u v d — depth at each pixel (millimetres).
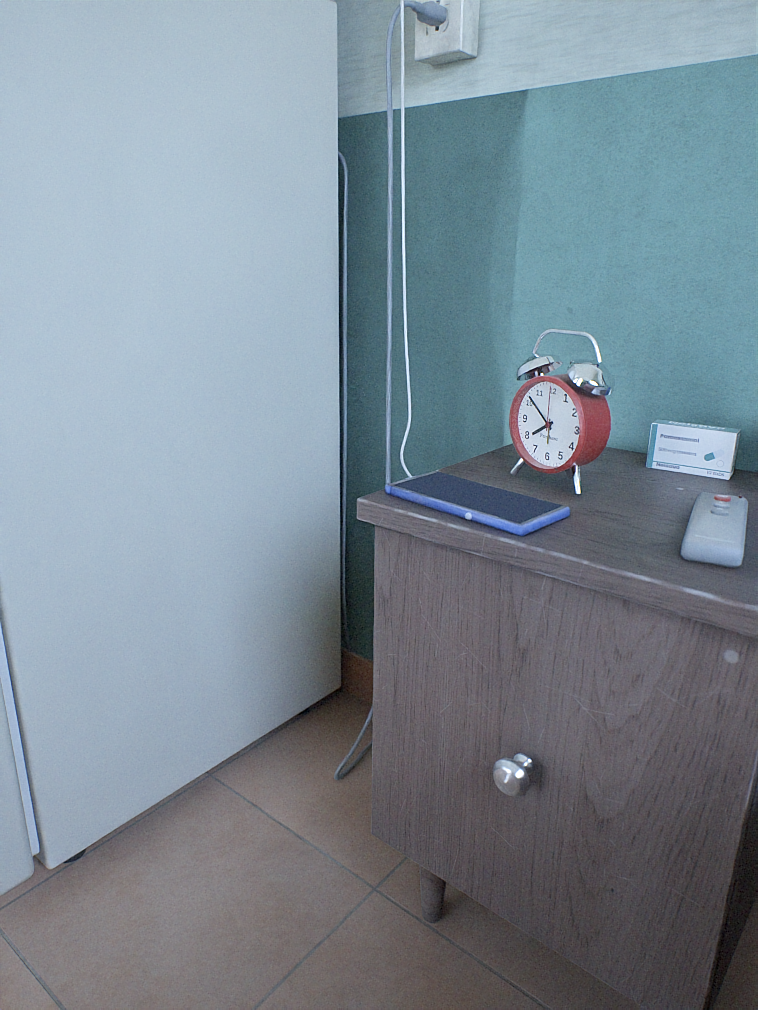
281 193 939
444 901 891
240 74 854
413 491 670
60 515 795
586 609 565
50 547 794
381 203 1027
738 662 499
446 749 699
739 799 522
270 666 1116
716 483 739
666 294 811
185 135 815
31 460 757
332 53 956
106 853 957
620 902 611
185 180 827
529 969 807
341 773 1102
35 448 757
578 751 601
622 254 831
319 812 1033
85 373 783
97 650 868
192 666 992
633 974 620
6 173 680
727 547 529
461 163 933
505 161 894
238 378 948
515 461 813
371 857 956
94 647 864
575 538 586
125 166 769
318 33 931
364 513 677
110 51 731
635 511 652
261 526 1038
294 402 1037
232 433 960
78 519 813
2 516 746
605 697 573
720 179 750
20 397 734
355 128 1024
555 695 603
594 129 818
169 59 782
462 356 1001
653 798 567
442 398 1040
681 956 585
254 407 980
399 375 1079
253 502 1016
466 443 1031
